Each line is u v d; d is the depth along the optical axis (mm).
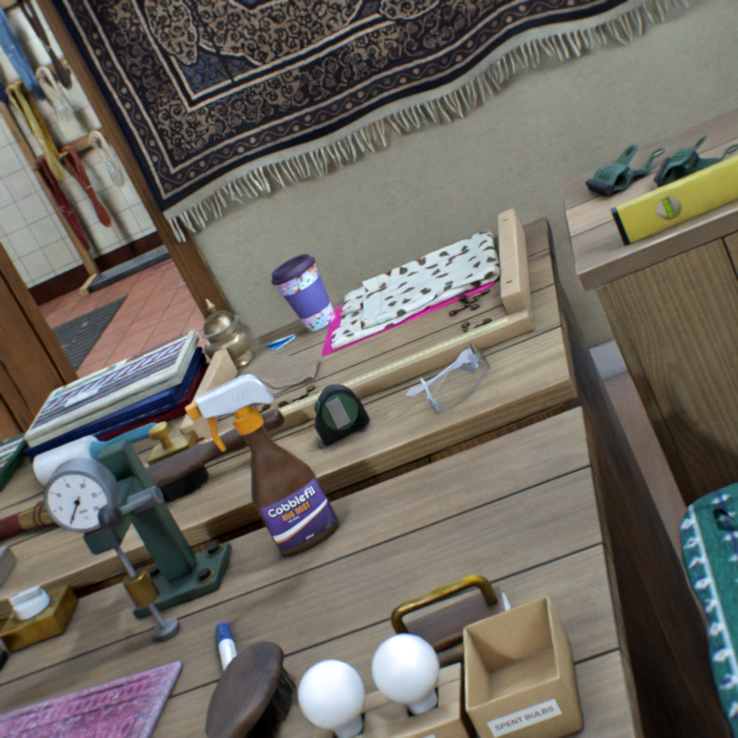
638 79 3354
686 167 2030
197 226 3592
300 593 1557
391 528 1599
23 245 7889
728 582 1256
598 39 3291
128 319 6715
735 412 1954
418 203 3521
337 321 2322
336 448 1835
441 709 1168
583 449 1558
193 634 1587
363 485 1781
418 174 3491
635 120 3394
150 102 3431
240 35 3347
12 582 1933
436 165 3478
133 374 2313
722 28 3292
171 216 3545
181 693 1479
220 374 2230
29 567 1955
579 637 1239
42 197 7766
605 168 2161
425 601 1290
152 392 2243
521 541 1438
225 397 1589
